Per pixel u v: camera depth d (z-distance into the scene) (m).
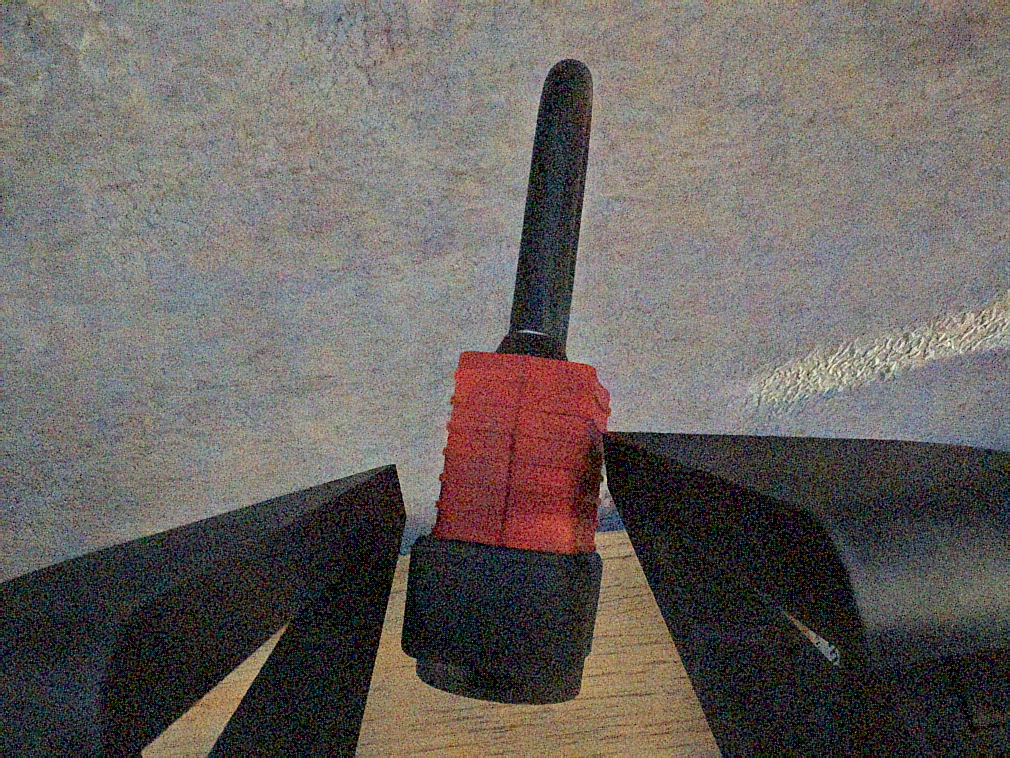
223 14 0.172
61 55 0.174
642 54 0.194
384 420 0.298
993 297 0.290
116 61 0.177
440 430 0.308
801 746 0.079
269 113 0.192
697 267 0.256
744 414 0.329
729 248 0.251
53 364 0.250
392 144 0.204
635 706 0.303
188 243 0.220
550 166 0.121
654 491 0.098
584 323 0.270
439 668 0.116
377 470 0.119
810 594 0.056
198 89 0.185
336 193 0.214
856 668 0.051
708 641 0.090
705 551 0.081
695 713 0.301
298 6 0.173
